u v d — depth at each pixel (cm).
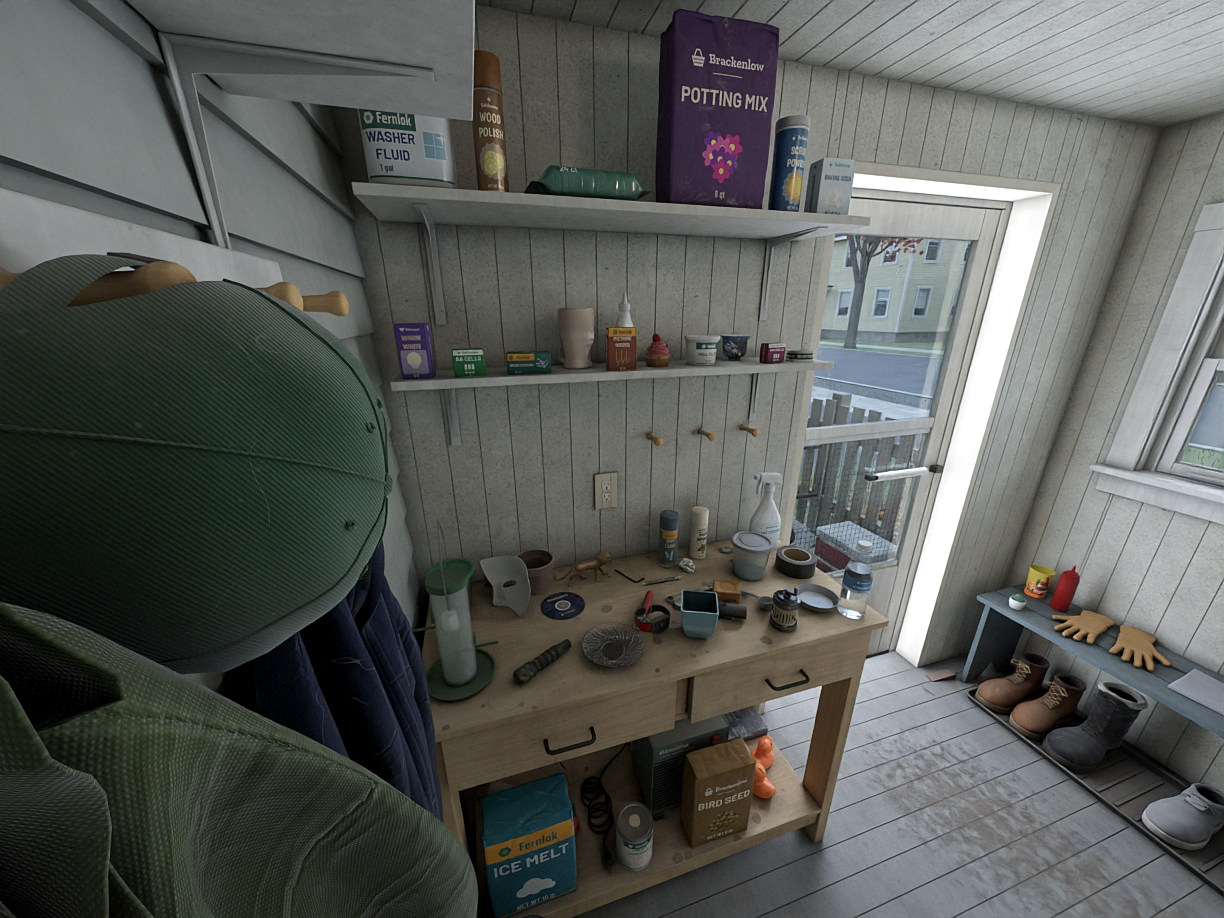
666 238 114.7
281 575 19.7
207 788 16.9
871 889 132.0
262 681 33.9
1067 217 151.9
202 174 38.0
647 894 131.2
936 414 181.0
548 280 109.6
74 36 27.8
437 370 105.9
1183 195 148.8
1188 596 156.9
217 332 17.9
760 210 95.0
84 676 10.9
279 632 22.2
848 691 121.9
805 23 95.7
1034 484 194.7
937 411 180.6
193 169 38.2
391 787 25.0
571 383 119.5
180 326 17.2
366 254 97.0
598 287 113.6
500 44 92.3
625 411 126.9
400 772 43.0
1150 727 169.7
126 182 29.8
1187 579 156.7
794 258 127.0
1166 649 161.8
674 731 130.5
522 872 108.8
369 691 38.8
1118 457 169.1
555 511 130.3
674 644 104.4
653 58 101.1
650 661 99.4
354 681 38.1
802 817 136.0
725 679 102.1
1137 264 160.6
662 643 104.8
